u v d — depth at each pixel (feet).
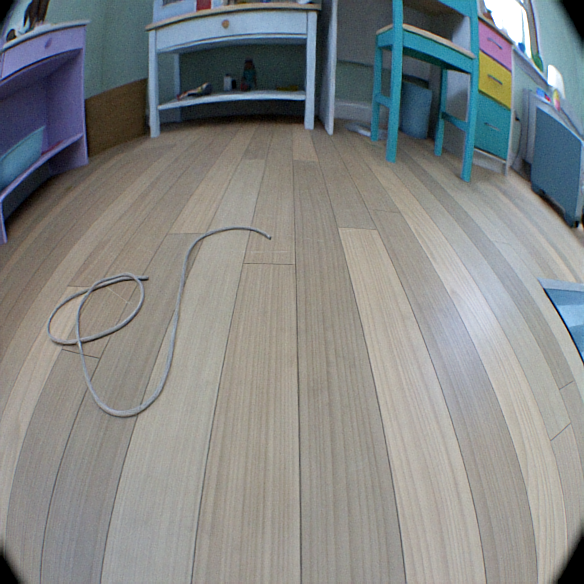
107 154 3.827
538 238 2.142
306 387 0.974
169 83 5.163
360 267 1.510
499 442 0.741
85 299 1.236
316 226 1.828
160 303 1.257
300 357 1.070
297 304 1.284
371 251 1.634
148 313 1.204
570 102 3.928
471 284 1.439
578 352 0.943
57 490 0.551
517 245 1.911
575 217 2.847
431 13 4.045
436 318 1.231
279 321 1.205
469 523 0.569
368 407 0.913
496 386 0.922
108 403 0.850
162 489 0.677
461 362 1.033
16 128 2.246
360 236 1.759
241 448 0.804
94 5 3.493
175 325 1.138
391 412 0.894
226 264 1.495
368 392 0.957
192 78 5.161
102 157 3.725
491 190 3.055
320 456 0.793
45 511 0.468
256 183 2.376
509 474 0.637
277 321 1.204
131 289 1.322
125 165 3.104
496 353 1.052
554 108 3.414
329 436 0.841
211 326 1.168
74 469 0.634
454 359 1.047
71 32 2.240
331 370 1.028
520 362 0.994
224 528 0.626
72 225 1.921
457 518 0.594
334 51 3.529
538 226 2.435
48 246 1.681
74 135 3.328
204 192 2.238
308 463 0.777
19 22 1.119
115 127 4.133
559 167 3.007
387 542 0.591
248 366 1.031
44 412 0.739
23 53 1.286
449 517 0.604
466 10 2.104
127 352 1.031
